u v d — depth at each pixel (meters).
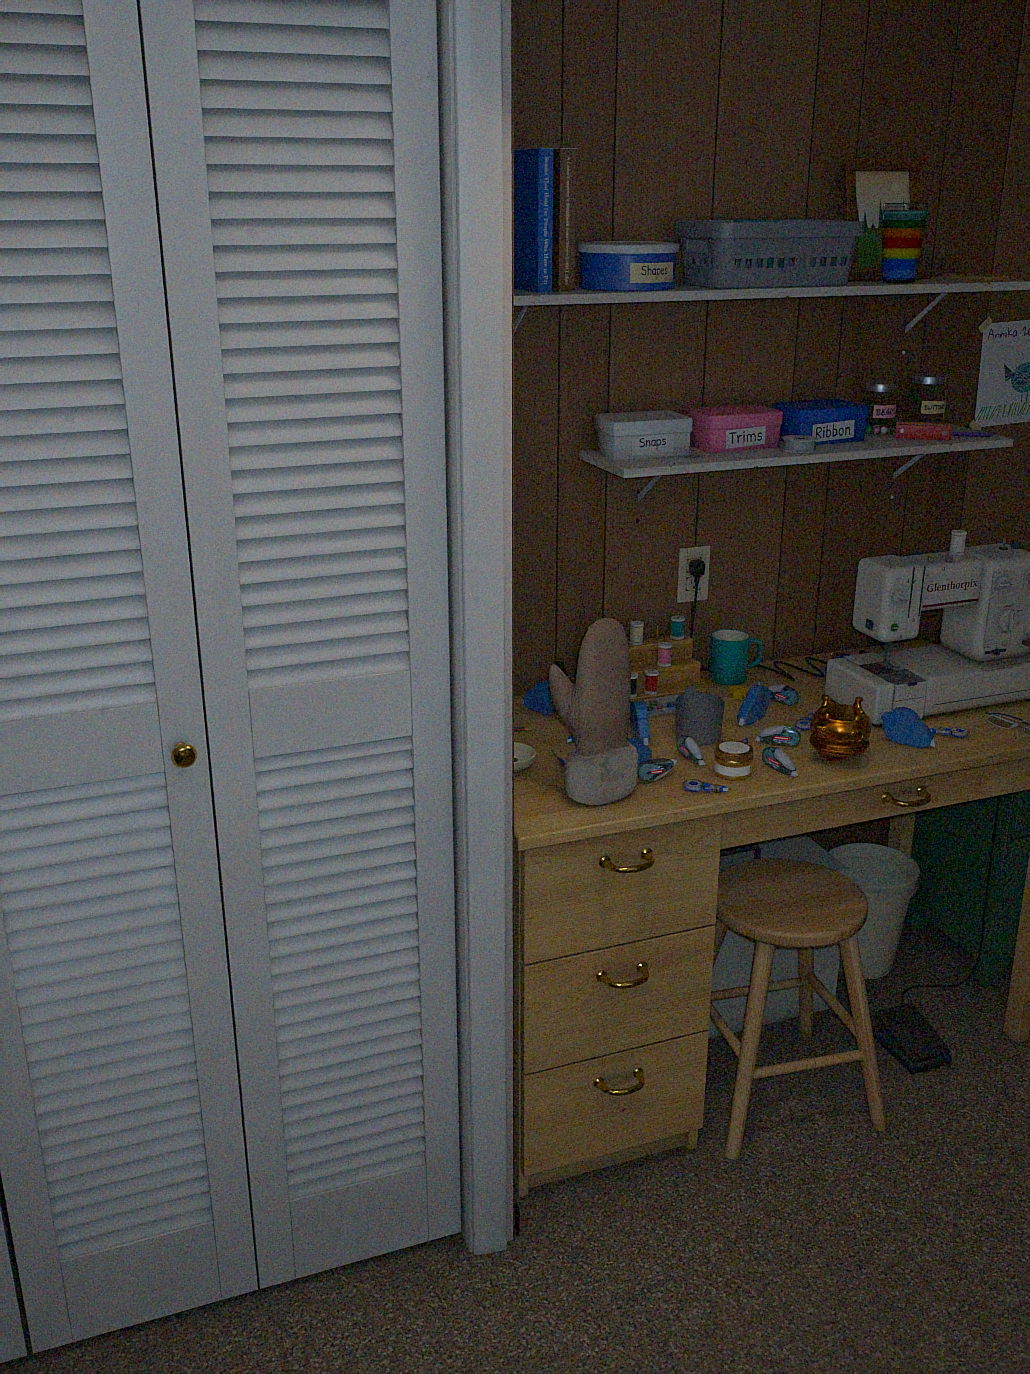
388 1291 2.121
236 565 1.685
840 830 3.036
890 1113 2.532
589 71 2.235
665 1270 2.162
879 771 2.252
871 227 2.464
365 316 1.641
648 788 2.187
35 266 1.488
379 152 1.586
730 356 2.517
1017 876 2.817
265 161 1.537
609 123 2.278
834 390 2.627
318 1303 2.098
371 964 1.977
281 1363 1.990
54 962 1.784
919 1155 2.421
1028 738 2.388
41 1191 1.893
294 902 1.899
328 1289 2.125
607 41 2.229
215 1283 2.065
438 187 1.616
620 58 2.247
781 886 2.467
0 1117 1.829
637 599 2.625
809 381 2.599
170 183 1.505
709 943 2.255
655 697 2.564
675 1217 2.274
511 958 2.022
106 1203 1.955
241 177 1.540
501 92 1.560
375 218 1.622
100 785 1.727
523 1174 2.283
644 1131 2.351
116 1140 1.919
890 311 2.613
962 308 2.672
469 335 1.651
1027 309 2.731
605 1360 1.995
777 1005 2.796
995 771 2.392
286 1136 2.023
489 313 1.647
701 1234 2.237
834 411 2.507
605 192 2.317
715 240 2.248
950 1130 2.486
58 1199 1.922
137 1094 1.912
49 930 1.774
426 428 1.715
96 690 1.691
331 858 1.898
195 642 1.699
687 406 2.520
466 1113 2.103
